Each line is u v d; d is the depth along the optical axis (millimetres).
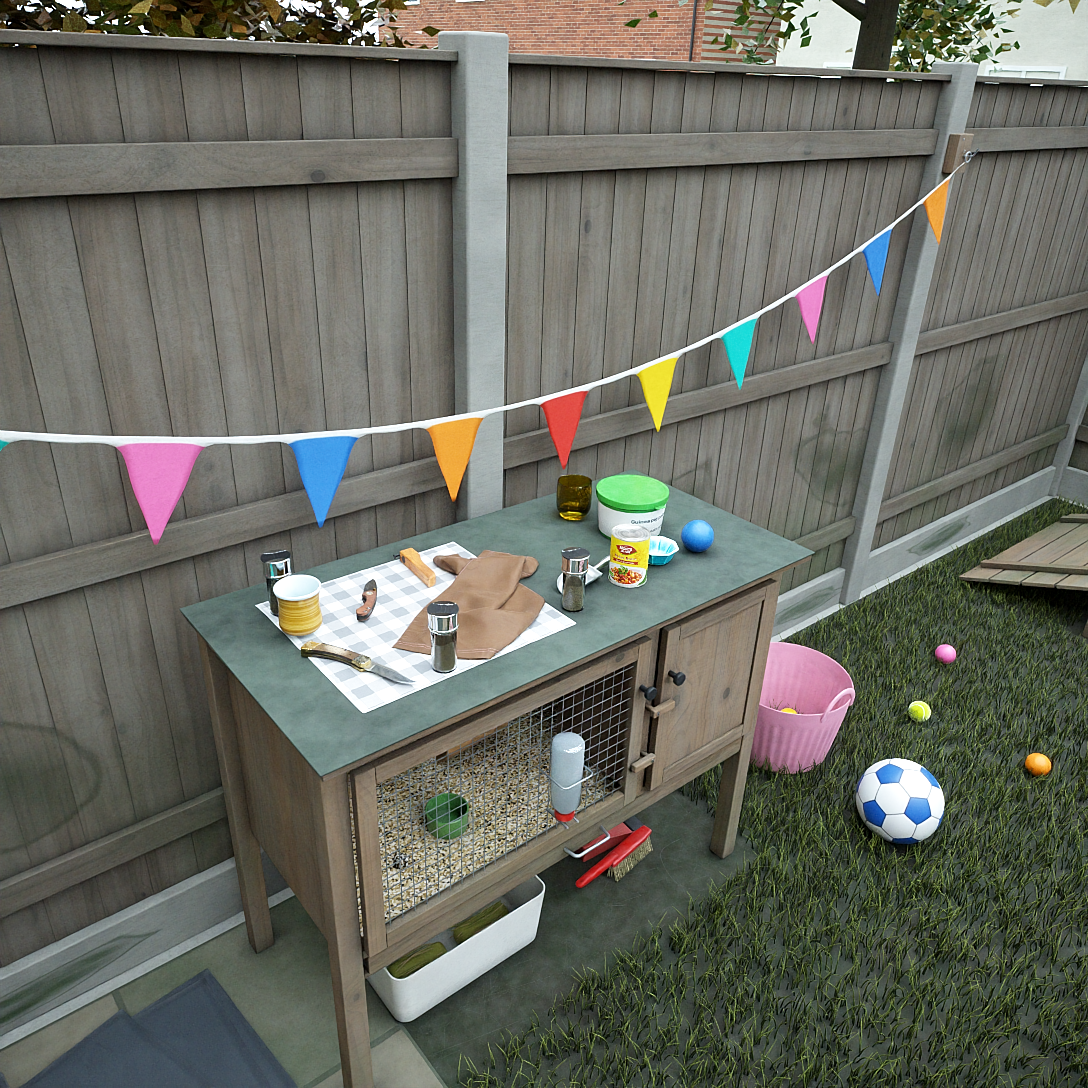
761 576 1830
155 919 2003
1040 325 3769
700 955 2091
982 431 3804
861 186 2648
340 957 1538
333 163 1615
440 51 1659
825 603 3447
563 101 1896
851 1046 1905
